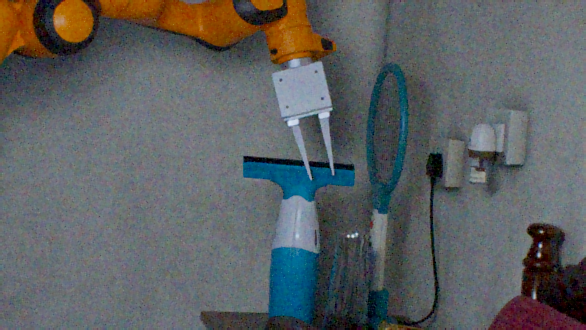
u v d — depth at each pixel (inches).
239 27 84.75
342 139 112.49
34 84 105.71
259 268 111.90
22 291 107.23
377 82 94.79
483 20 89.15
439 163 92.03
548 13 78.39
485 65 88.34
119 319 109.43
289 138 111.34
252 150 110.67
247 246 111.44
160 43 107.83
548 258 72.73
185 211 109.82
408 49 105.62
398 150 88.76
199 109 109.20
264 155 110.97
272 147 111.06
